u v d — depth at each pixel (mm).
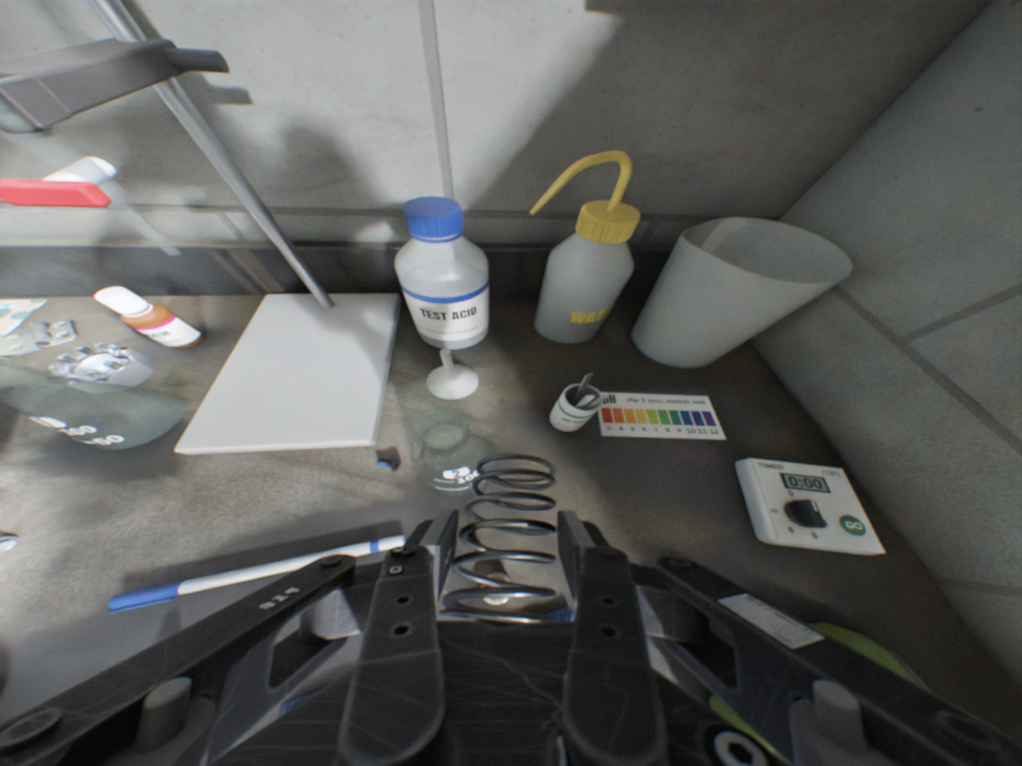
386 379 303
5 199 121
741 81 227
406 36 194
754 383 333
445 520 121
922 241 232
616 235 233
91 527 218
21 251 296
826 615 211
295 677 70
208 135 193
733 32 203
